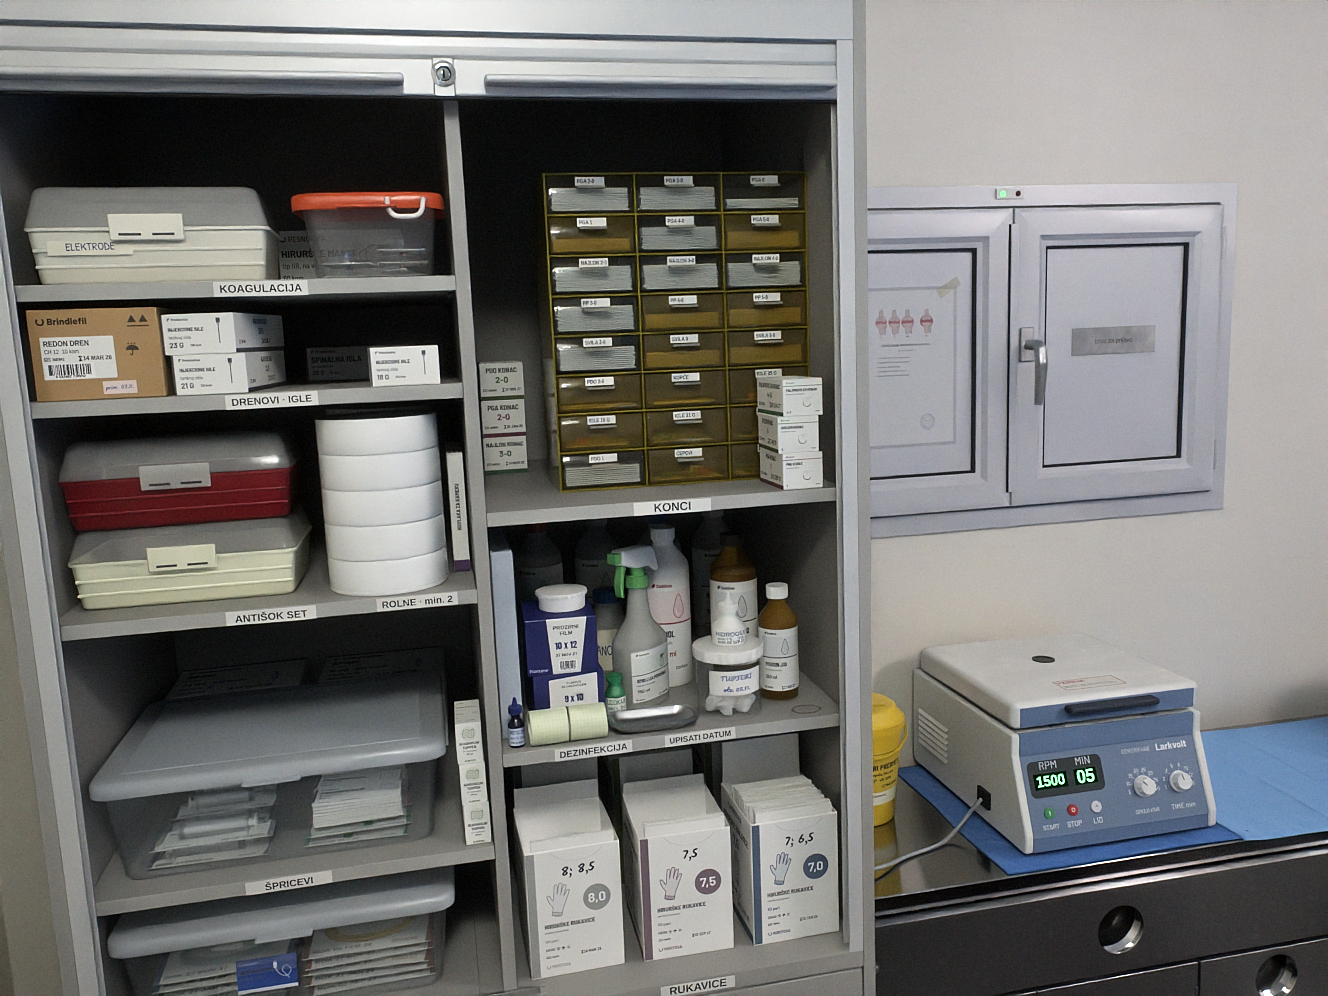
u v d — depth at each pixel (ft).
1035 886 5.799
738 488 4.887
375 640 6.314
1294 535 7.738
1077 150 6.935
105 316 4.087
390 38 4.015
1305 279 7.451
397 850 4.685
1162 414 7.302
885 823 6.418
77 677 4.467
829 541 5.057
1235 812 6.386
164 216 4.119
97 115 5.351
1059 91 6.849
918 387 6.872
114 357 4.114
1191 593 7.615
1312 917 6.167
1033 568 7.305
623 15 4.163
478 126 6.030
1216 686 7.777
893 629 7.136
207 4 3.842
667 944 4.993
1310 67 7.222
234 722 5.001
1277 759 7.106
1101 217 6.919
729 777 5.449
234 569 4.467
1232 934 6.058
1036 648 6.898
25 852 6.120
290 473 4.534
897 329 6.783
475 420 4.410
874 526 6.958
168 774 4.432
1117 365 7.172
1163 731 6.142
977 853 6.018
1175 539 7.522
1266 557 7.712
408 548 4.466
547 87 4.161
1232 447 7.517
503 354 6.241
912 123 6.664
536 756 4.671
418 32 4.043
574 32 4.132
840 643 4.838
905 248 6.687
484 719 4.813
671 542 5.405
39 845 6.132
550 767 5.469
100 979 4.325
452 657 6.430
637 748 4.770
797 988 4.961
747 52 4.315
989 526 7.147
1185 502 7.453
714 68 4.293
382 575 4.440
